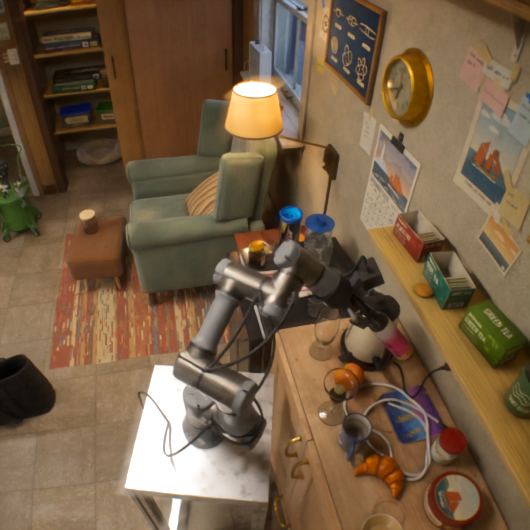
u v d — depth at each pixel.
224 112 2.626
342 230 1.952
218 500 1.079
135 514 1.797
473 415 1.138
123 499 1.844
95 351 2.442
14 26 2.672
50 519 1.751
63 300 2.725
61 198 3.568
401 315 1.505
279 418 1.565
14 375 1.907
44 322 2.593
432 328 0.966
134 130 3.480
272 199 3.215
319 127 2.053
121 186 3.701
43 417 2.127
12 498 1.805
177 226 2.301
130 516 1.789
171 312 2.672
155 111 3.370
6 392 1.939
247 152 2.368
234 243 2.446
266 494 1.069
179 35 3.015
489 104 0.928
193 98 3.366
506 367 0.884
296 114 2.558
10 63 2.837
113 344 2.483
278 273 0.893
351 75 1.599
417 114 1.215
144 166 2.749
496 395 0.834
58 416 2.137
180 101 3.360
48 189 3.580
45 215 3.393
